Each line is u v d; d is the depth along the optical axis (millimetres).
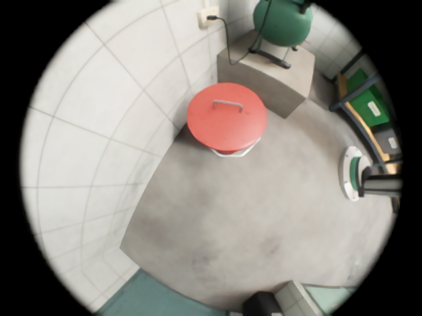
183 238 623
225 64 507
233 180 642
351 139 590
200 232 621
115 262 497
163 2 102
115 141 315
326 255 504
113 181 387
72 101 122
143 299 368
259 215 608
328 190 578
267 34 263
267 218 601
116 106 249
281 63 404
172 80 380
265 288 525
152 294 445
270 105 624
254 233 597
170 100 452
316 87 667
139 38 158
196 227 626
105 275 350
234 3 218
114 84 201
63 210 174
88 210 290
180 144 687
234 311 502
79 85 118
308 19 117
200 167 663
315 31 349
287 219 588
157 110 422
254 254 578
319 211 569
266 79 464
